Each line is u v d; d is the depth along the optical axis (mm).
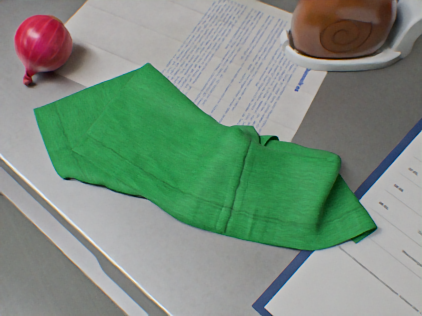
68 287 1286
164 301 429
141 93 535
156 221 466
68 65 560
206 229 461
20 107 529
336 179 487
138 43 580
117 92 540
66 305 1262
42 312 1252
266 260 450
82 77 552
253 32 595
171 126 516
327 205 471
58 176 488
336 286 436
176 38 586
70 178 487
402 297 433
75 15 600
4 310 1251
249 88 551
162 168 489
